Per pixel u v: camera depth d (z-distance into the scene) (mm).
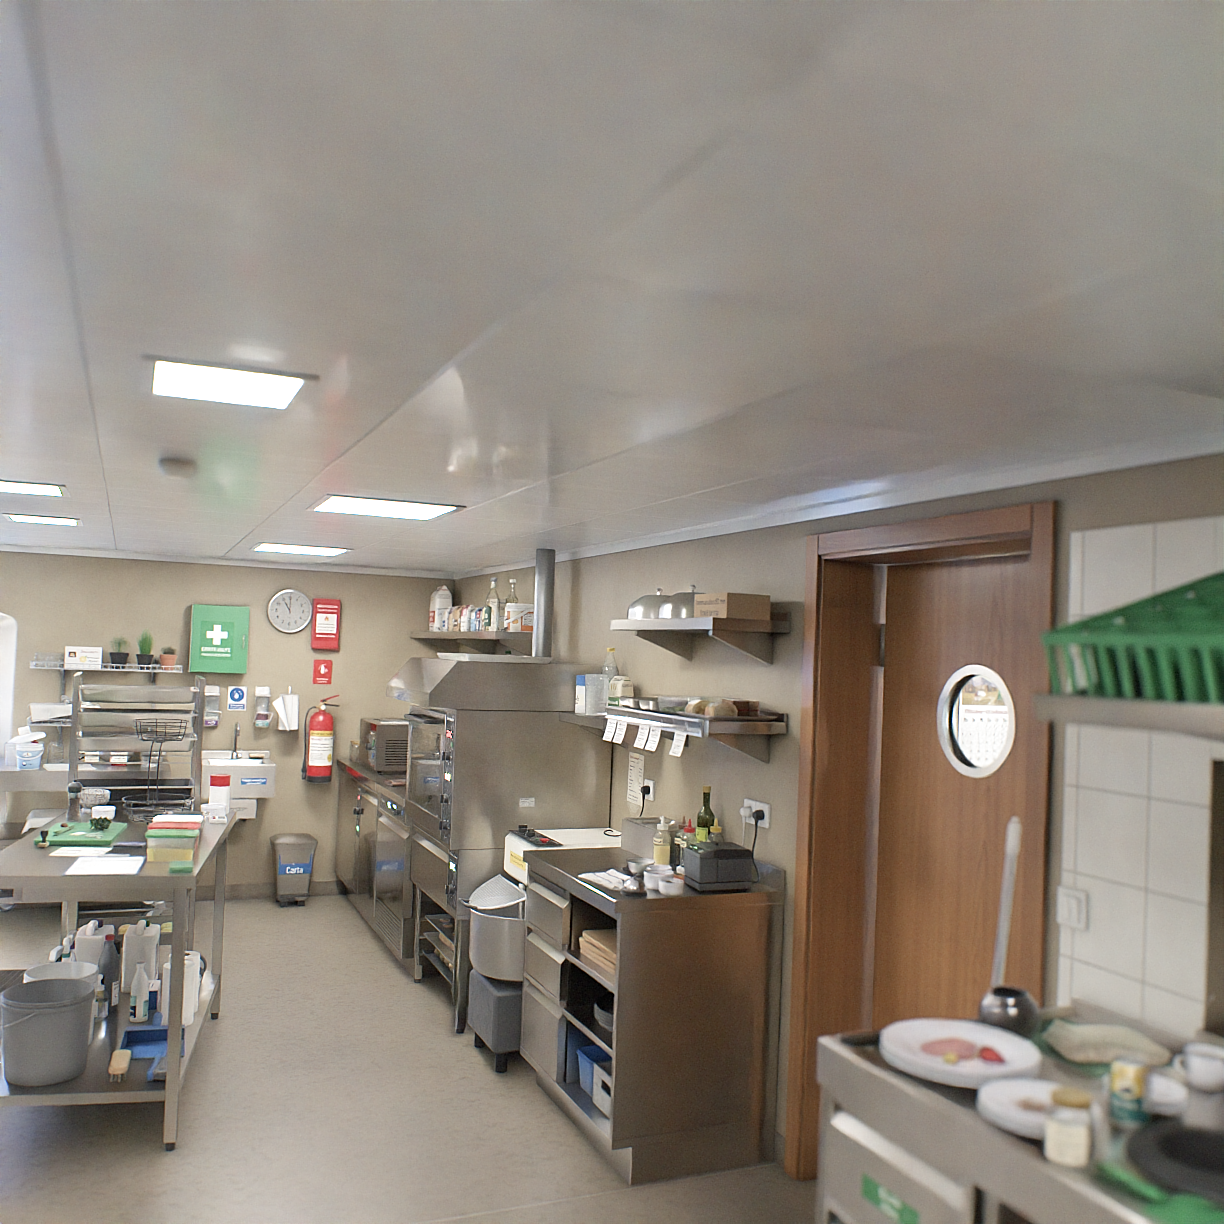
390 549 5990
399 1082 4208
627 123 1065
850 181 1174
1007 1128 1885
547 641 5587
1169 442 2389
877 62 935
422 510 4165
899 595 3590
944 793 3344
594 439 2669
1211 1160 1824
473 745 4792
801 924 3573
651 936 3502
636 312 1660
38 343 1958
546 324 1740
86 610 6750
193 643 6862
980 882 3183
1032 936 2667
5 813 6471
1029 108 1000
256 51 954
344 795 7119
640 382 2090
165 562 6935
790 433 2506
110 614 6803
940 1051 2168
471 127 1085
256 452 3035
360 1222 3162
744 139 1088
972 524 2937
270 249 1446
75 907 4690
